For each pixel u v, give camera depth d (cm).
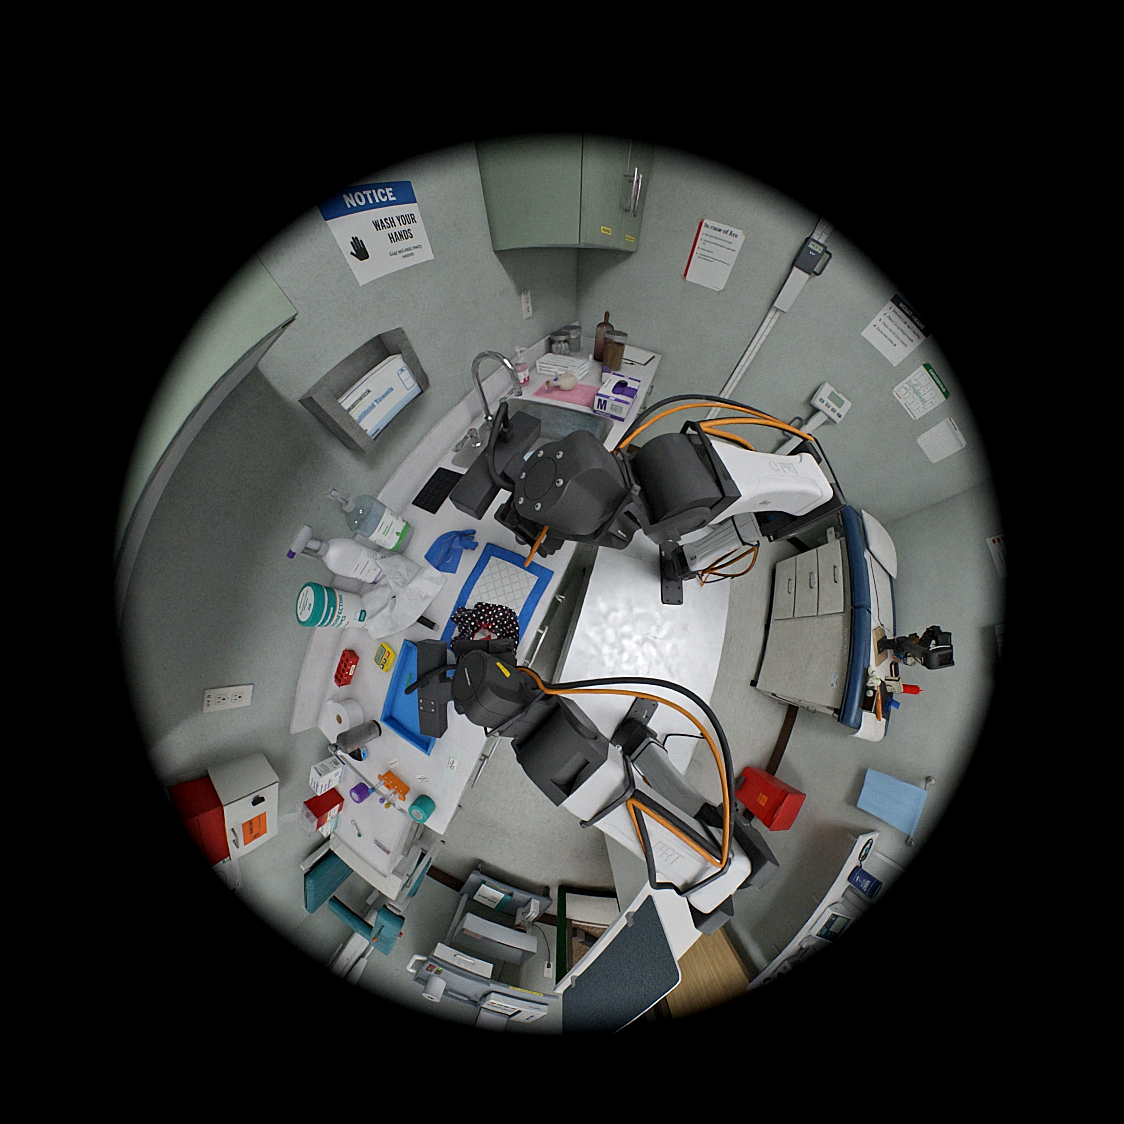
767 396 70.0
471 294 31.5
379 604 43.8
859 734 38.2
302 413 19.5
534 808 105.2
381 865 31.3
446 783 38.0
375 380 25.1
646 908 29.3
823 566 87.1
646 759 29.6
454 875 82.9
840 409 43.8
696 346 68.8
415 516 55.7
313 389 18.7
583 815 11.8
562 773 14.1
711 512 14.0
